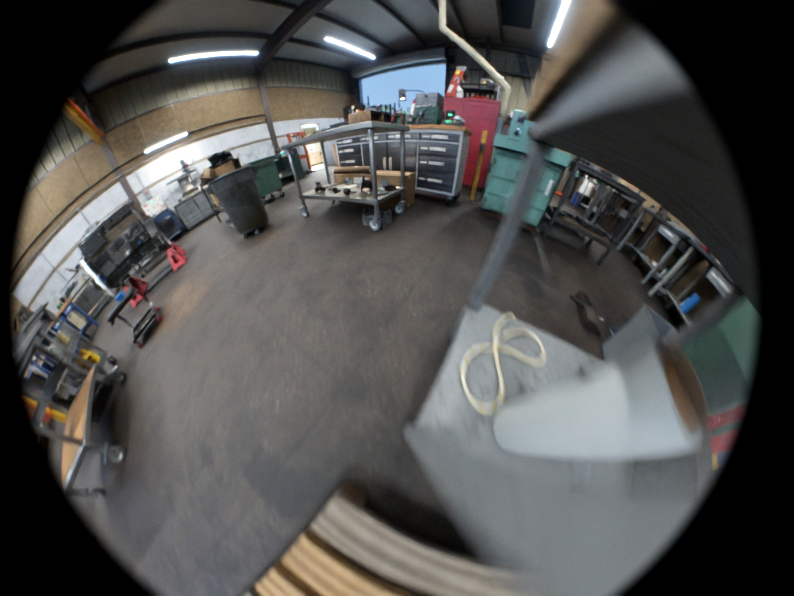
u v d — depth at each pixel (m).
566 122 0.061
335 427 0.526
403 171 1.348
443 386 0.389
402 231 1.442
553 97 0.068
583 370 0.345
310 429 0.516
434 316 0.842
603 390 0.096
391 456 0.459
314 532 0.226
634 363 0.071
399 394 0.607
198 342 0.747
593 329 0.665
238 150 3.294
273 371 0.666
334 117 5.266
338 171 1.833
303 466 0.422
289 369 0.676
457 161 1.439
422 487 0.381
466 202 2.053
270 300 0.962
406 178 1.545
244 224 1.518
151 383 0.507
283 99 3.289
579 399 0.125
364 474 0.418
